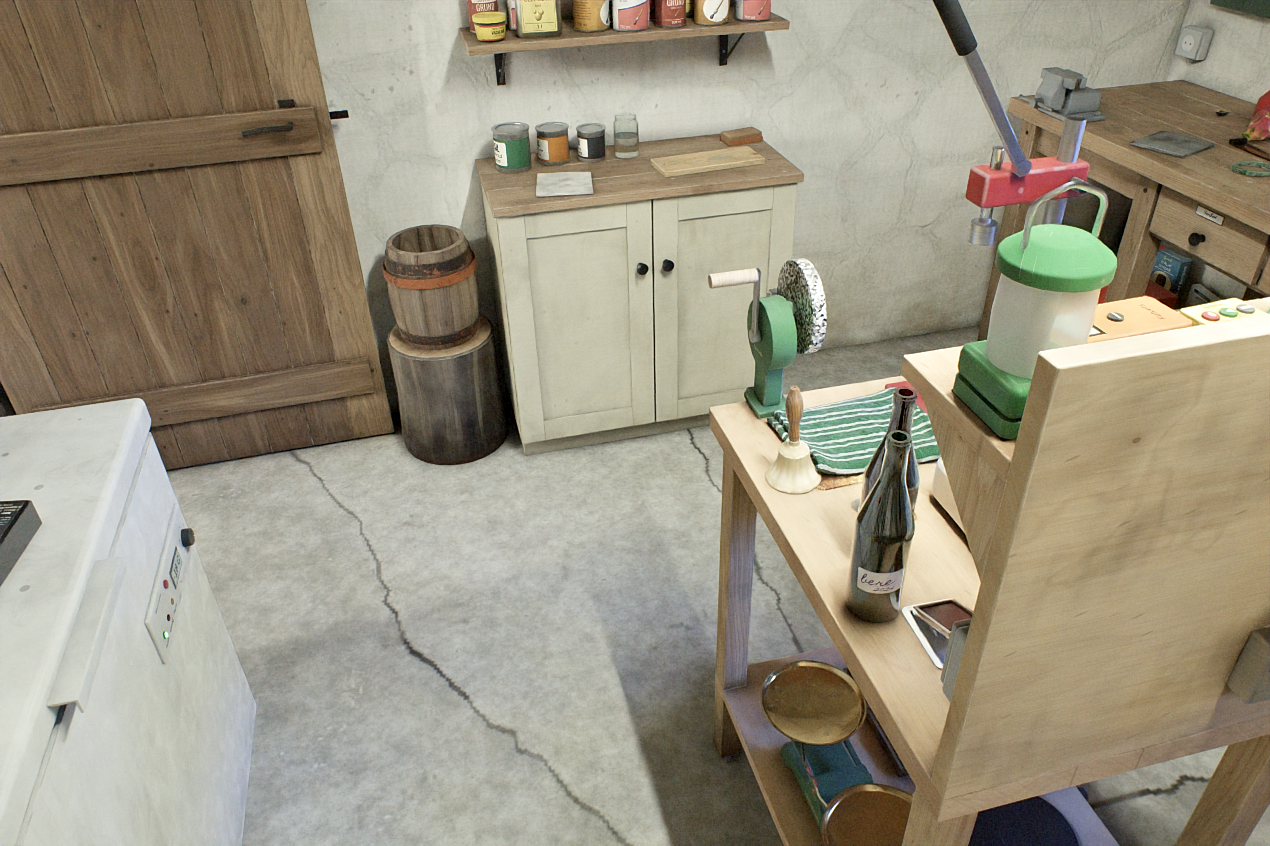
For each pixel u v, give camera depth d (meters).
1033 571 0.772
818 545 1.260
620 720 2.070
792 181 2.549
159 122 2.336
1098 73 3.083
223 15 2.262
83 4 2.175
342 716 2.098
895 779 1.681
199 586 1.783
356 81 2.530
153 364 2.684
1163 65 3.129
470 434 2.837
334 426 2.949
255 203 2.519
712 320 2.756
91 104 2.290
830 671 1.720
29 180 2.328
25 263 2.446
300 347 2.776
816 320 1.396
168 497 1.684
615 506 2.693
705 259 2.639
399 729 2.064
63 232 2.430
